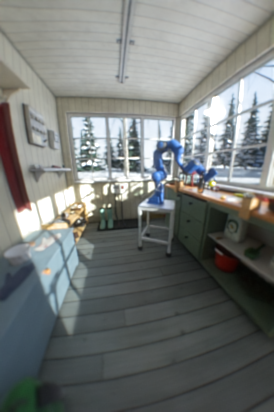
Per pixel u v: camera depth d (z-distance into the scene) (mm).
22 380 299
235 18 699
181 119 2114
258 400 402
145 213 2398
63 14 685
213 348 618
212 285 1033
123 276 1168
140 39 938
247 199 664
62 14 684
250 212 662
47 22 721
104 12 704
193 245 1280
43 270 681
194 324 754
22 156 1081
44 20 703
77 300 931
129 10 698
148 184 2411
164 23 794
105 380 512
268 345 582
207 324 746
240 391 434
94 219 2420
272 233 862
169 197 1816
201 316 799
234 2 608
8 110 780
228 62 1066
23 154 1095
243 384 454
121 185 2220
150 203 1444
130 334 716
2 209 847
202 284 1050
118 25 809
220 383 473
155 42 967
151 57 1138
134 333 721
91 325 763
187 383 489
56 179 1765
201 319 780
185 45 984
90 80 1456
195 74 1362
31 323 534
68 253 1091
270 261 722
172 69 1300
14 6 594
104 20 763
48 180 1542
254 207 657
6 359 360
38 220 1287
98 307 882
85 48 1000
